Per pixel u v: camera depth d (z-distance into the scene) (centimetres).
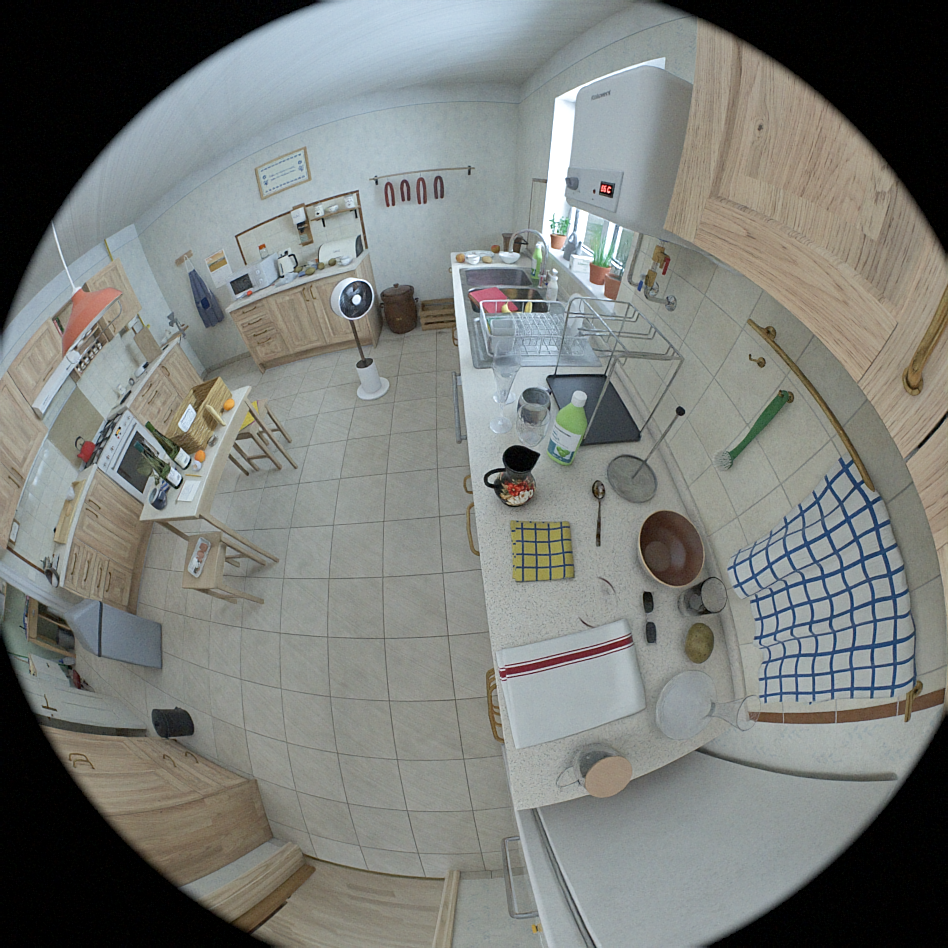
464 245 222.6
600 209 40.2
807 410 30.6
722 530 57.6
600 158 31.3
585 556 64.0
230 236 138.0
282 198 131.5
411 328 268.2
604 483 74.3
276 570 143.2
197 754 63.6
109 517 90.8
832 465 26.4
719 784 27.4
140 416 127.0
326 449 190.1
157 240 84.9
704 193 15.7
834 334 9.6
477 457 77.6
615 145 25.4
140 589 115.0
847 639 16.3
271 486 173.1
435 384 224.9
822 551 24.2
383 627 132.8
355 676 117.8
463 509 169.0
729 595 53.6
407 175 150.6
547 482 74.1
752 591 38.4
